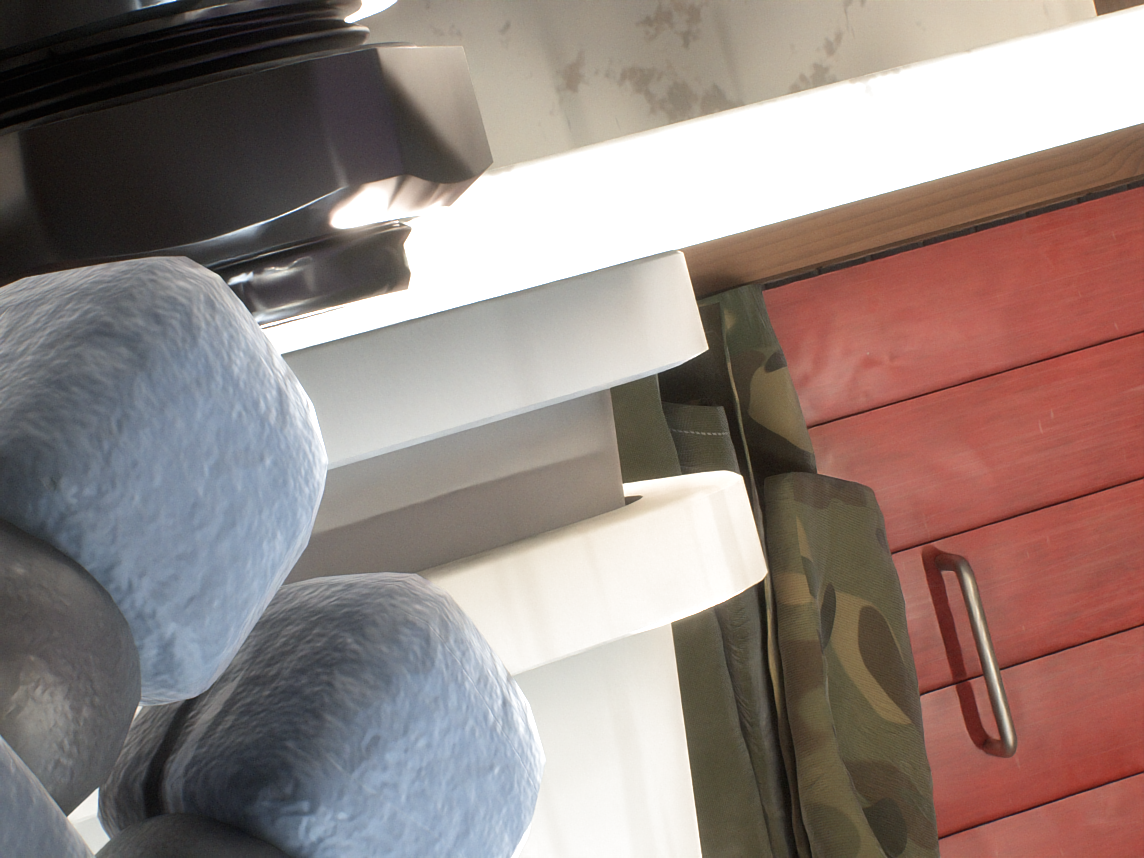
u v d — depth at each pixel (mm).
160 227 148
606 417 614
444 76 162
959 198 2261
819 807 2039
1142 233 2324
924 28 541
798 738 2054
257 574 129
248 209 149
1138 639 2316
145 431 124
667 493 612
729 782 2053
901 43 539
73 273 131
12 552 121
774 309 2249
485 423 577
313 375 556
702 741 2050
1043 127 491
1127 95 497
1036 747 2295
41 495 121
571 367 581
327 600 139
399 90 154
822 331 2259
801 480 2097
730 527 602
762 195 473
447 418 568
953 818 2278
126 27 151
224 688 137
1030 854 2291
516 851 141
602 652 602
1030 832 2291
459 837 137
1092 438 2311
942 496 2280
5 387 124
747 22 527
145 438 124
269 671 136
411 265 452
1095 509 2310
